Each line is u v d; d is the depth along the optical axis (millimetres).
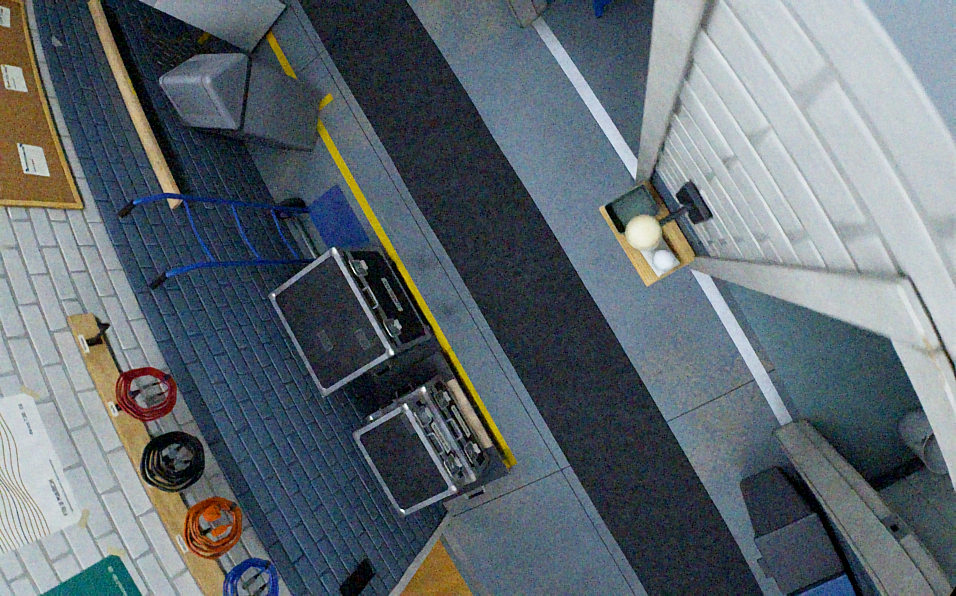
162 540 1415
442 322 2715
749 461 2288
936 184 229
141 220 2008
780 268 589
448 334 2711
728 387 2293
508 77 2482
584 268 2452
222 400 1912
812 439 1980
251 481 1826
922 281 299
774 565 1780
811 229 454
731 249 888
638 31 2269
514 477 2667
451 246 2653
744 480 2285
